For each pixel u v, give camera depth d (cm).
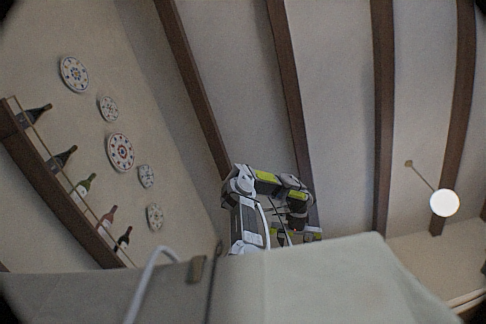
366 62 227.3
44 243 104.9
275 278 20.1
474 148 271.5
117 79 193.4
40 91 118.7
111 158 164.3
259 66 233.3
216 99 251.6
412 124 259.0
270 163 291.1
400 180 299.4
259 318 17.3
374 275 17.9
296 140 257.2
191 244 265.6
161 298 20.9
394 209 325.5
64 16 142.1
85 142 146.7
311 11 206.4
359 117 257.3
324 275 19.1
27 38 112.2
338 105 251.2
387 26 195.3
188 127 269.2
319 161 287.8
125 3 205.0
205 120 247.7
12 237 89.6
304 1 202.4
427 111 250.2
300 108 238.6
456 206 210.7
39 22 120.9
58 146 125.6
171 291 21.4
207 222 328.3
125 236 152.5
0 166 90.8
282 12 195.1
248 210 54.7
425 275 293.4
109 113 171.3
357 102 248.8
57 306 22.2
